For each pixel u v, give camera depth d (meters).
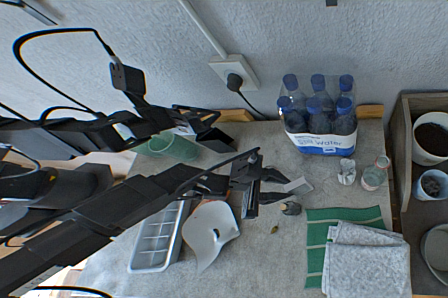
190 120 0.327
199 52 0.370
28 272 0.149
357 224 0.427
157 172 0.518
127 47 0.362
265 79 0.438
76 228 0.177
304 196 0.463
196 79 0.442
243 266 0.412
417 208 0.471
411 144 0.425
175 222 0.433
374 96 0.496
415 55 0.372
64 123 0.248
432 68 0.403
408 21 0.308
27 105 0.555
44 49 0.370
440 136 0.482
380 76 0.427
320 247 0.414
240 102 0.525
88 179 0.492
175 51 0.368
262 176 0.352
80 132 0.244
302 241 0.423
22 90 0.489
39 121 0.225
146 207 0.206
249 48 0.359
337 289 0.355
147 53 0.374
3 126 0.226
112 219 0.178
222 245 0.410
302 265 0.405
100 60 0.394
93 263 0.436
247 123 0.561
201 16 0.303
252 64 0.396
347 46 0.354
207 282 0.405
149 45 0.356
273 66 0.401
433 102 0.469
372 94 0.488
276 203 0.461
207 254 0.419
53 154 0.256
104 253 0.444
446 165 0.509
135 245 0.412
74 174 0.471
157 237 0.446
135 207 0.193
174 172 0.243
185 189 0.261
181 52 0.370
